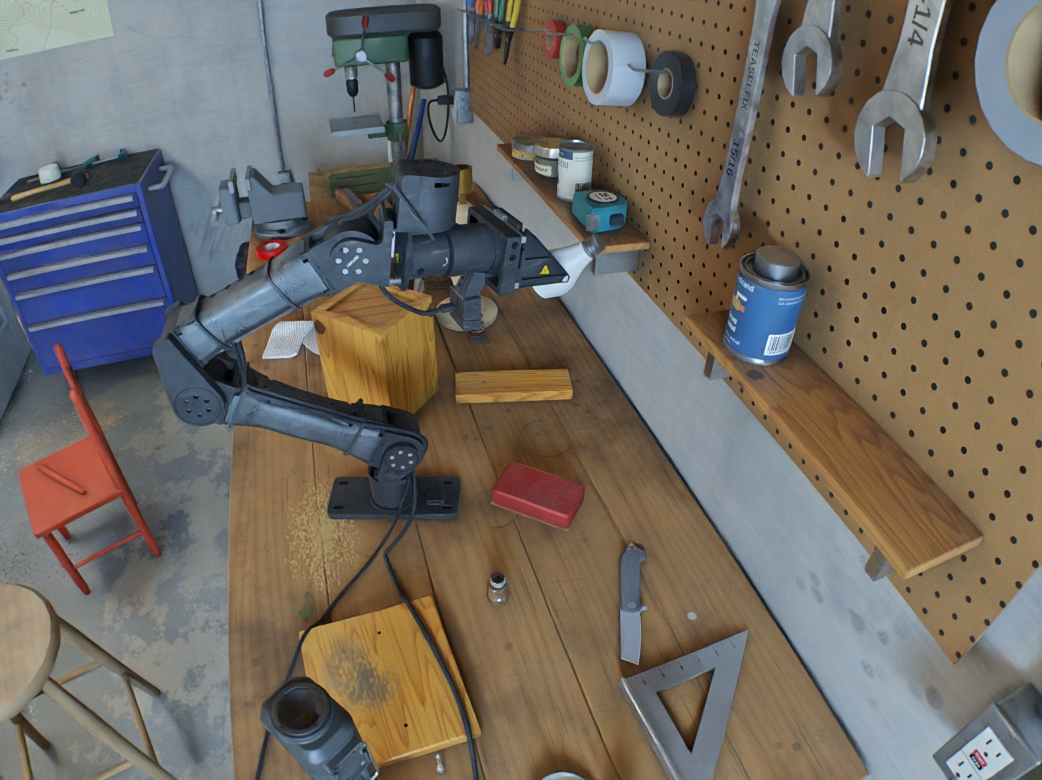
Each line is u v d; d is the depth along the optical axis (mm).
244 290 655
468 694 699
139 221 2189
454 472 978
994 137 369
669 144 801
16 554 1839
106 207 2112
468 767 632
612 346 1174
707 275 779
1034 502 388
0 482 2089
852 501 468
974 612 450
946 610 481
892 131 458
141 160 2317
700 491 943
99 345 2419
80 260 2171
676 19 716
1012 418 400
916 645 547
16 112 2153
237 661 715
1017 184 361
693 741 654
